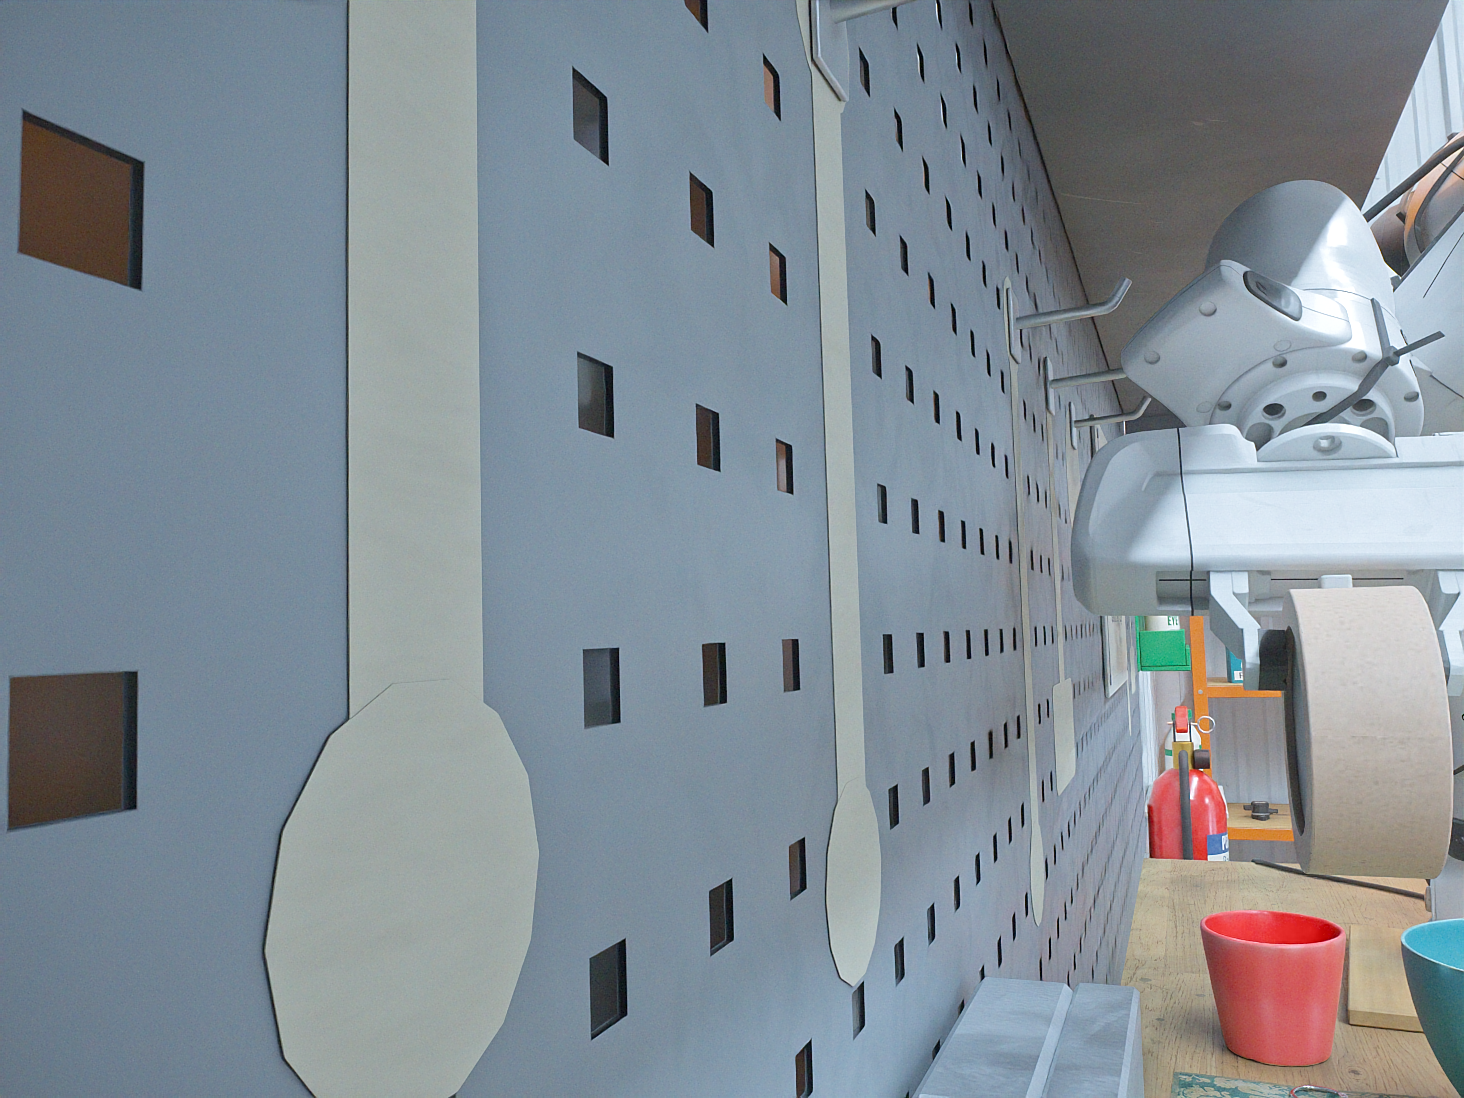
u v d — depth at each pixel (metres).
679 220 0.180
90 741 0.137
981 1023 0.318
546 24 0.144
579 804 0.141
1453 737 1.014
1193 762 1.983
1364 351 0.481
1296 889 1.423
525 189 0.137
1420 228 0.714
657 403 0.169
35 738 0.130
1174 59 0.605
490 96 0.131
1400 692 0.355
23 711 0.129
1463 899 1.001
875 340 0.301
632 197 0.165
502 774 0.125
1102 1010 0.325
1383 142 0.718
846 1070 0.238
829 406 0.251
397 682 0.109
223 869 0.089
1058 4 0.549
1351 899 1.362
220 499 0.091
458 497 0.120
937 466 0.361
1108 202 0.812
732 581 0.193
